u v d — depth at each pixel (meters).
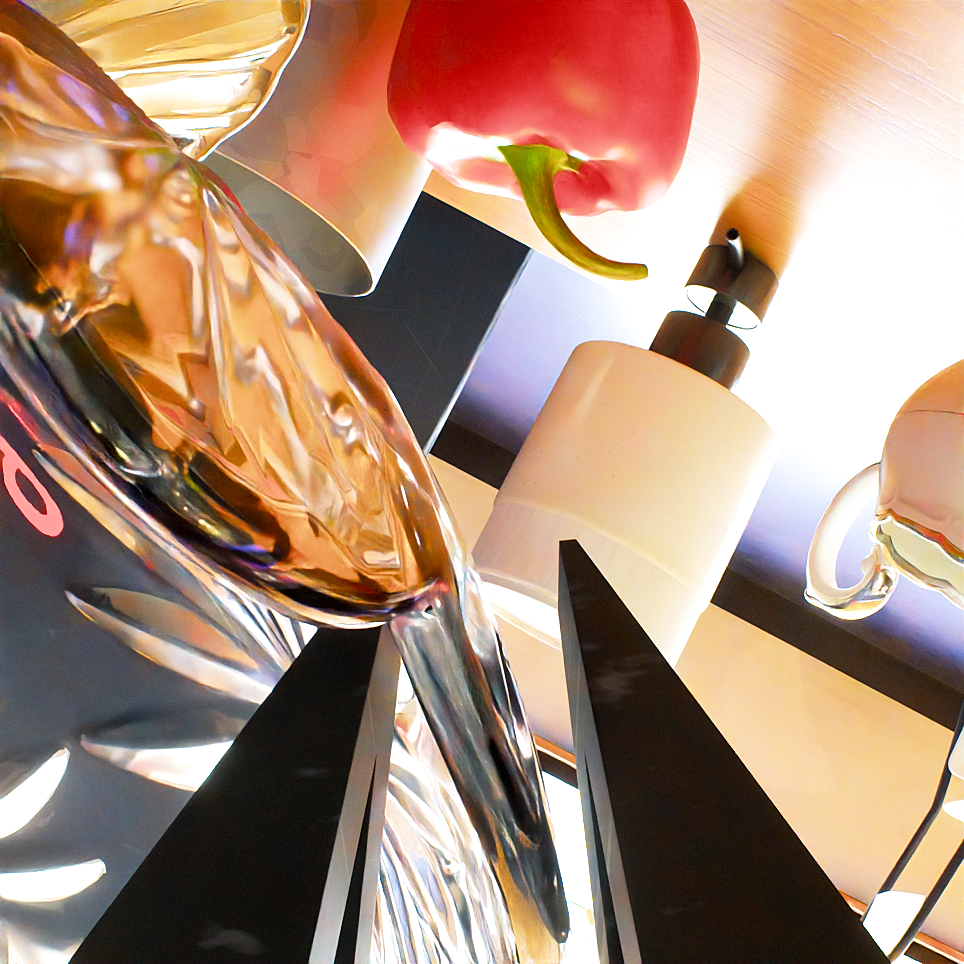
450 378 1.106
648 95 0.514
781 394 3.750
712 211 0.681
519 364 4.403
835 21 0.522
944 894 5.096
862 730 5.142
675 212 0.698
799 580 4.941
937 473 0.580
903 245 0.630
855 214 0.627
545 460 0.669
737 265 0.693
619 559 0.651
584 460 0.660
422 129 0.531
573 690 0.178
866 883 5.080
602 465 0.657
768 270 0.700
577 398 0.673
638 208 0.545
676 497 0.657
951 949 5.025
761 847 0.151
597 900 0.172
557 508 0.657
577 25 0.503
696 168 0.655
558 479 0.661
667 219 0.707
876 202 0.612
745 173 0.640
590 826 0.173
